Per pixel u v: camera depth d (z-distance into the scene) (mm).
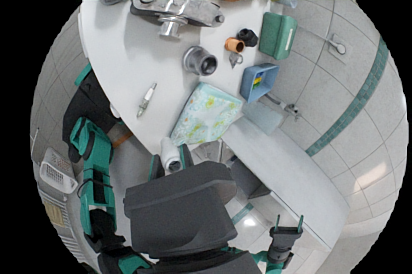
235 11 159
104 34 60
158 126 262
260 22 215
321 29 177
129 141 1050
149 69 159
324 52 231
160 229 57
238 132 593
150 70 162
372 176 170
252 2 150
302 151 543
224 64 268
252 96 417
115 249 145
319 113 385
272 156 525
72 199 407
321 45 223
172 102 247
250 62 325
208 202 72
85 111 435
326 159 435
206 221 61
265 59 363
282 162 508
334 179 414
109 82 118
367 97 152
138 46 117
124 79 136
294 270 332
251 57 310
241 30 200
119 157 935
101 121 593
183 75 218
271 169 488
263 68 328
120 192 743
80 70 307
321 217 329
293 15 218
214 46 210
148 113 218
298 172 477
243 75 343
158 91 203
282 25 182
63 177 358
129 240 504
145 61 144
